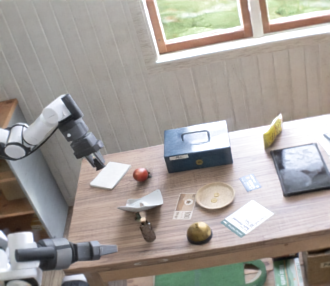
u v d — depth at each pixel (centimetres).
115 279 166.0
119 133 277.8
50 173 291.3
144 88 259.6
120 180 187.7
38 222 281.4
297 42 242.5
